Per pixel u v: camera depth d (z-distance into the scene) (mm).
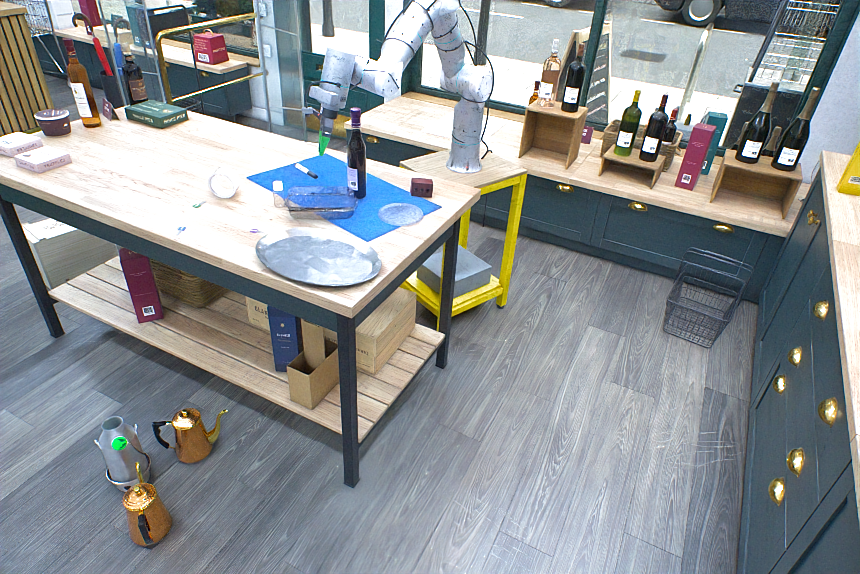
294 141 2435
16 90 4120
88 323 2720
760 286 3058
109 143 2308
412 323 2453
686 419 2426
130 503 1765
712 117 3201
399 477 2112
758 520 1769
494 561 1870
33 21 5006
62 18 5332
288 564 1825
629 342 2824
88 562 1798
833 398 1462
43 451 2123
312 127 4866
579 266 3373
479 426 2332
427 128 3751
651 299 3136
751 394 2418
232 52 5033
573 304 3058
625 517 2029
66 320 2729
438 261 2864
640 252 3275
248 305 2407
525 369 2624
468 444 2254
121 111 2611
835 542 1203
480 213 3642
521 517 2005
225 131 2484
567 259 3430
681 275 3029
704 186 3240
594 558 1897
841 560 1151
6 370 2445
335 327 1684
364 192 2016
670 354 2766
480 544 1915
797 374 1855
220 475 2078
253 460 2138
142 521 1726
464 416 2371
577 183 3226
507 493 2081
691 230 3089
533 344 2771
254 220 1866
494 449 2241
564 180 3253
